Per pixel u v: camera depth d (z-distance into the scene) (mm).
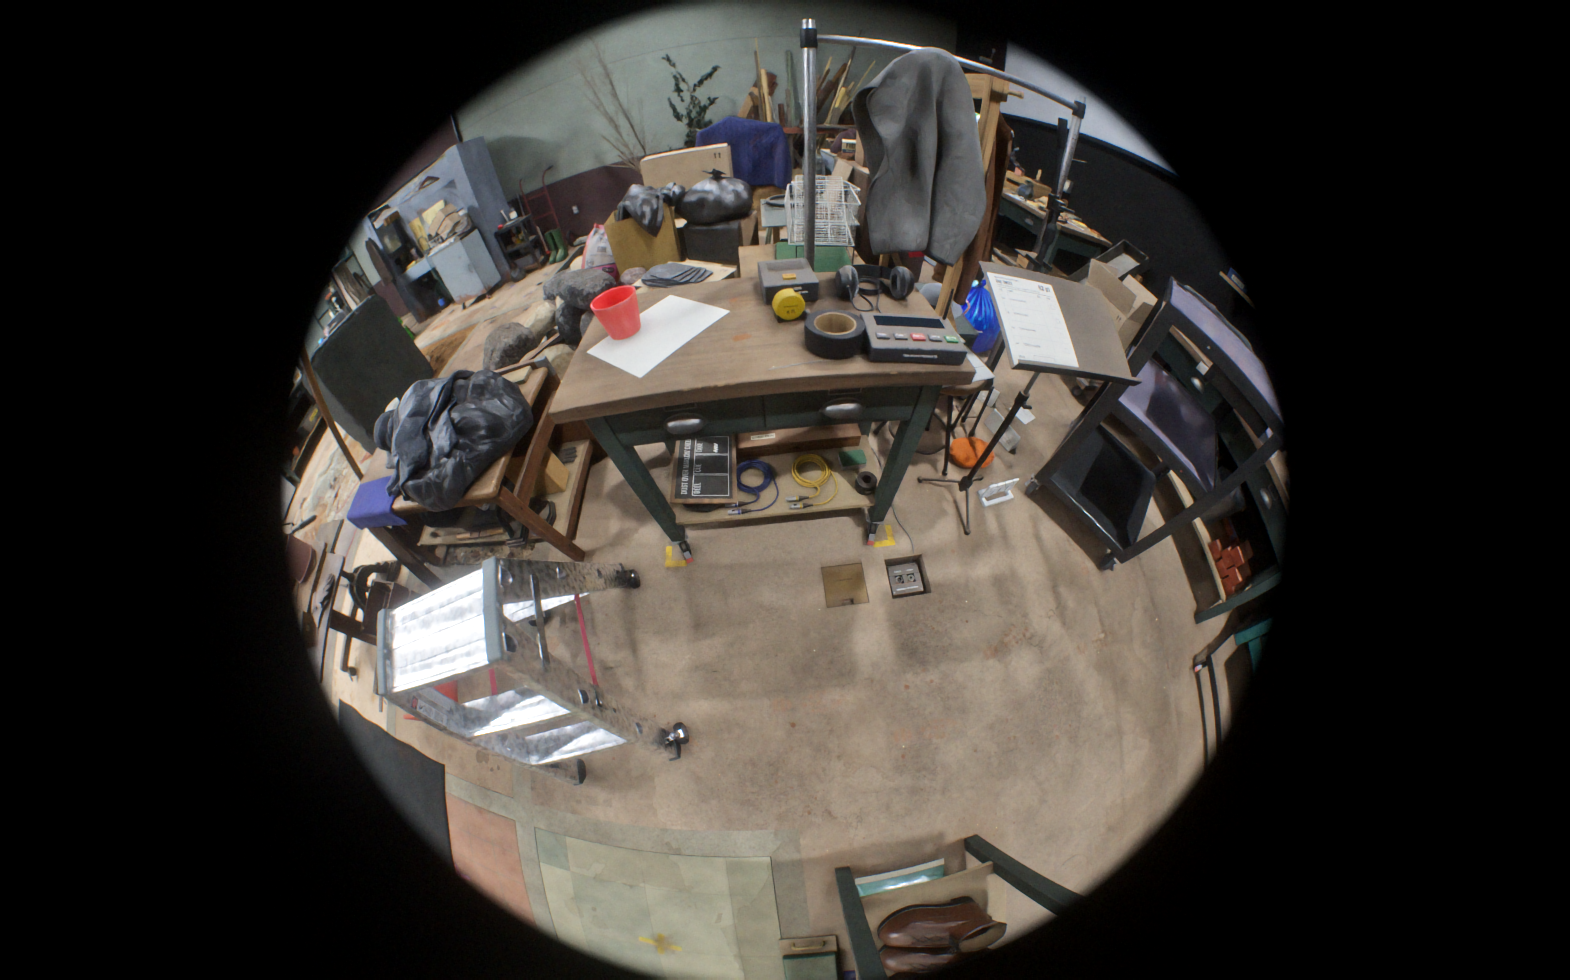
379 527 883
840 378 625
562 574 787
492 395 869
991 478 1486
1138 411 824
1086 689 959
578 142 2592
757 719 1023
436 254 2333
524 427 933
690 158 2010
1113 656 1005
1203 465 703
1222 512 916
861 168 1516
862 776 907
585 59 1639
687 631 1185
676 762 940
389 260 2268
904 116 562
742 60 2096
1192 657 902
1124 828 583
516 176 2676
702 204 1717
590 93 2075
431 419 744
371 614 838
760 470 1276
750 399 703
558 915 527
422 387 763
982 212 753
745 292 799
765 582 1278
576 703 580
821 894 680
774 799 877
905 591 1272
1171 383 927
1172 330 1000
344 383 1295
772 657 1134
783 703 1050
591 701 638
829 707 1037
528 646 521
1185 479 708
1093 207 1571
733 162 2560
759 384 621
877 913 511
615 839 769
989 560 1281
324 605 556
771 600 1242
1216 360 472
